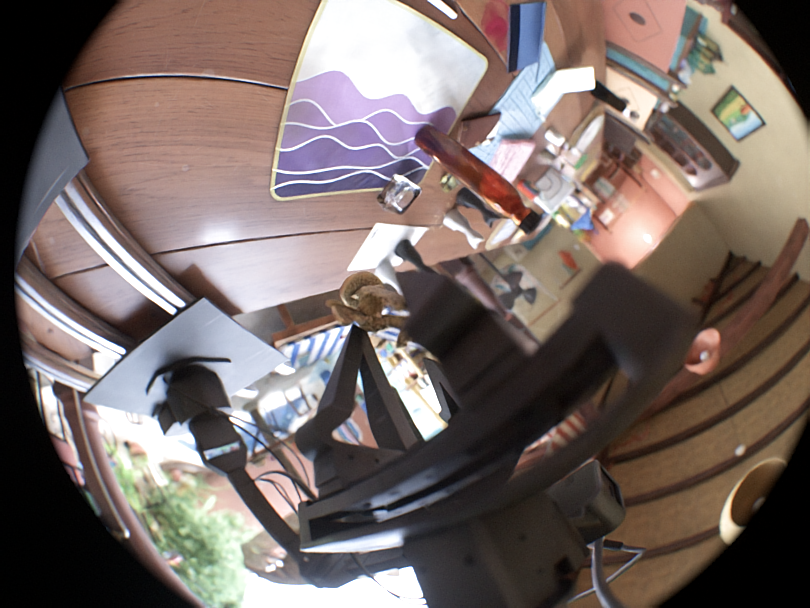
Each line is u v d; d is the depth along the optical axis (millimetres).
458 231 772
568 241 4972
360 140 288
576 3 229
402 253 566
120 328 164
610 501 56
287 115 197
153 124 99
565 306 5222
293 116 203
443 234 713
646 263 3972
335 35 156
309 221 341
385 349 3192
